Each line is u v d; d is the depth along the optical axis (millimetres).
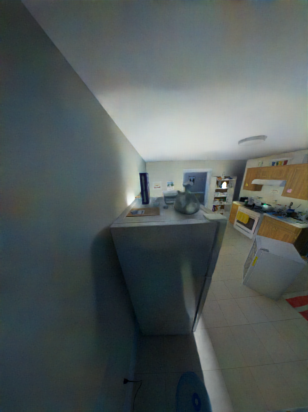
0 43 184
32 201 247
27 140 236
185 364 916
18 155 219
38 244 255
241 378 815
